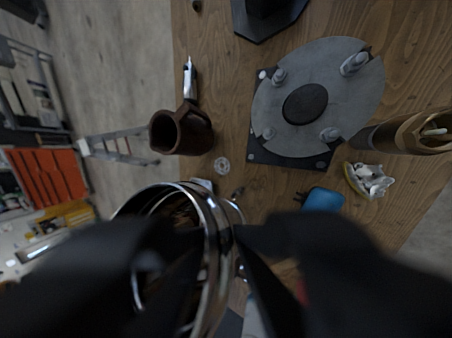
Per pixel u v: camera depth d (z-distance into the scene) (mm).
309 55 156
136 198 99
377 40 189
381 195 225
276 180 315
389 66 189
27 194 2721
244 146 332
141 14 1351
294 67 166
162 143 278
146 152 1975
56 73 2927
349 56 141
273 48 251
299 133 182
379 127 169
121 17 1501
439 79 172
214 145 374
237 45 280
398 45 181
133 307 84
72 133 3481
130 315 79
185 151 261
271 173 316
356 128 153
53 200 3082
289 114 174
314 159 256
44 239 6984
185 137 231
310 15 215
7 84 5409
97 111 2421
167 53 1318
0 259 5833
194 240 55
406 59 181
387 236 240
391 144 151
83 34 1980
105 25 1675
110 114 2212
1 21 4038
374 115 209
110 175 2931
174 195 130
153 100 1600
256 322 364
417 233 776
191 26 319
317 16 212
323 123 166
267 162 303
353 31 197
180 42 344
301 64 162
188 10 312
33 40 3098
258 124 206
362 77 140
